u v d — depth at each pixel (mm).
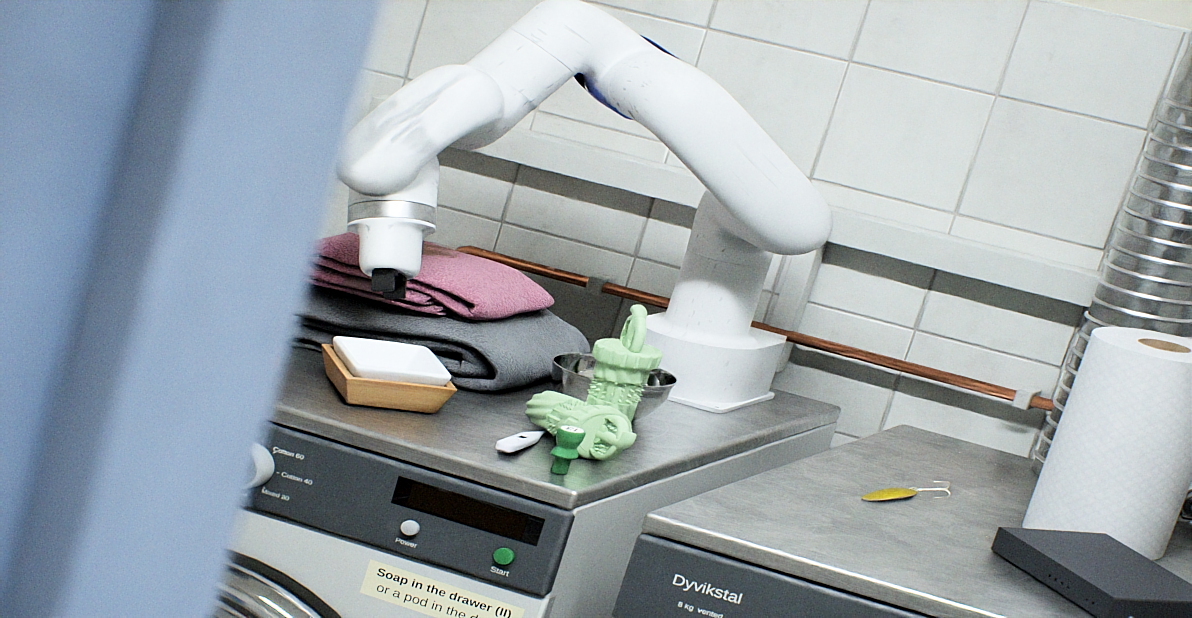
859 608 2728
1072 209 3254
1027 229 3277
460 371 3106
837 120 3341
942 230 3314
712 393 3217
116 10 510
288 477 2936
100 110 518
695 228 3214
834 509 2918
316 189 588
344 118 586
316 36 566
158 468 554
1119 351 2876
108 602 558
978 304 3311
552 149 3438
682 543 2796
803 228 3094
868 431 3384
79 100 512
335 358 3011
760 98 3371
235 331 583
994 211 3288
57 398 539
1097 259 3252
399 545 2900
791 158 3368
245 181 540
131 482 548
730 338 3225
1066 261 3266
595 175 3423
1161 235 3070
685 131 3012
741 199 3062
